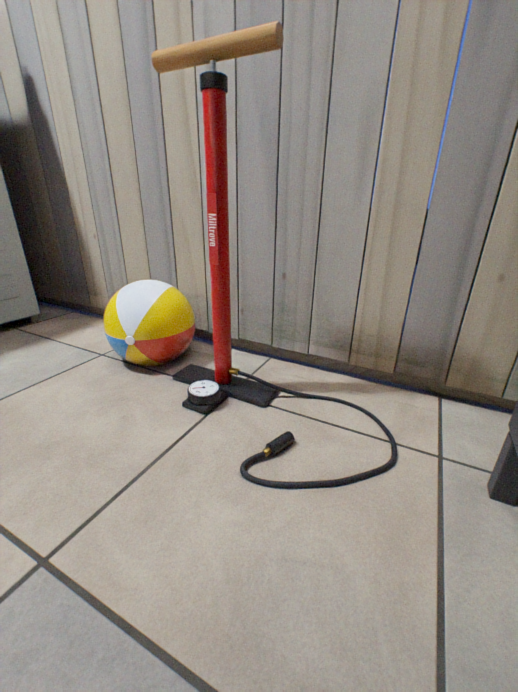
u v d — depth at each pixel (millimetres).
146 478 475
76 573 352
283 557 371
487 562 369
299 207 685
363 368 763
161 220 860
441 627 312
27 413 615
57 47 822
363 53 546
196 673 279
